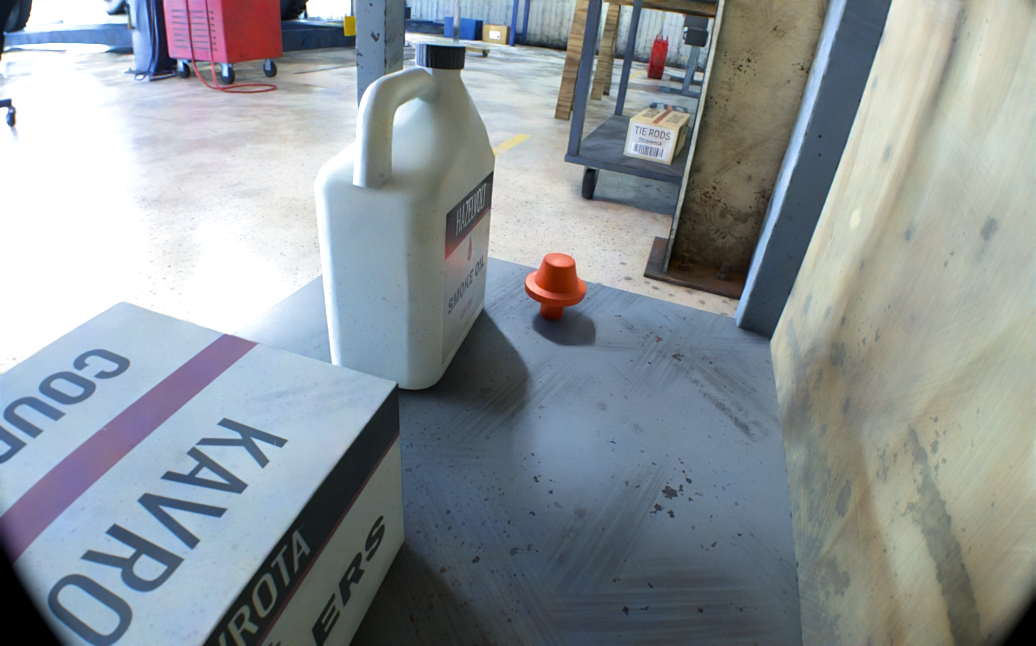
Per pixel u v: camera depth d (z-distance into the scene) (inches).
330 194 14.88
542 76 181.26
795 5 39.91
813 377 25.97
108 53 157.50
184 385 9.69
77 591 5.85
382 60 24.51
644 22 289.21
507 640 11.33
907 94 21.58
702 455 17.21
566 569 13.10
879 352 19.16
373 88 13.97
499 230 55.90
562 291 22.27
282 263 44.26
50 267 39.11
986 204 13.93
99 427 8.41
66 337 10.34
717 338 23.83
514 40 291.66
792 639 11.79
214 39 108.95
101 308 35.29
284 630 7.76
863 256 23.19
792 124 44.11
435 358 17.72
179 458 8.18
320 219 15.53
